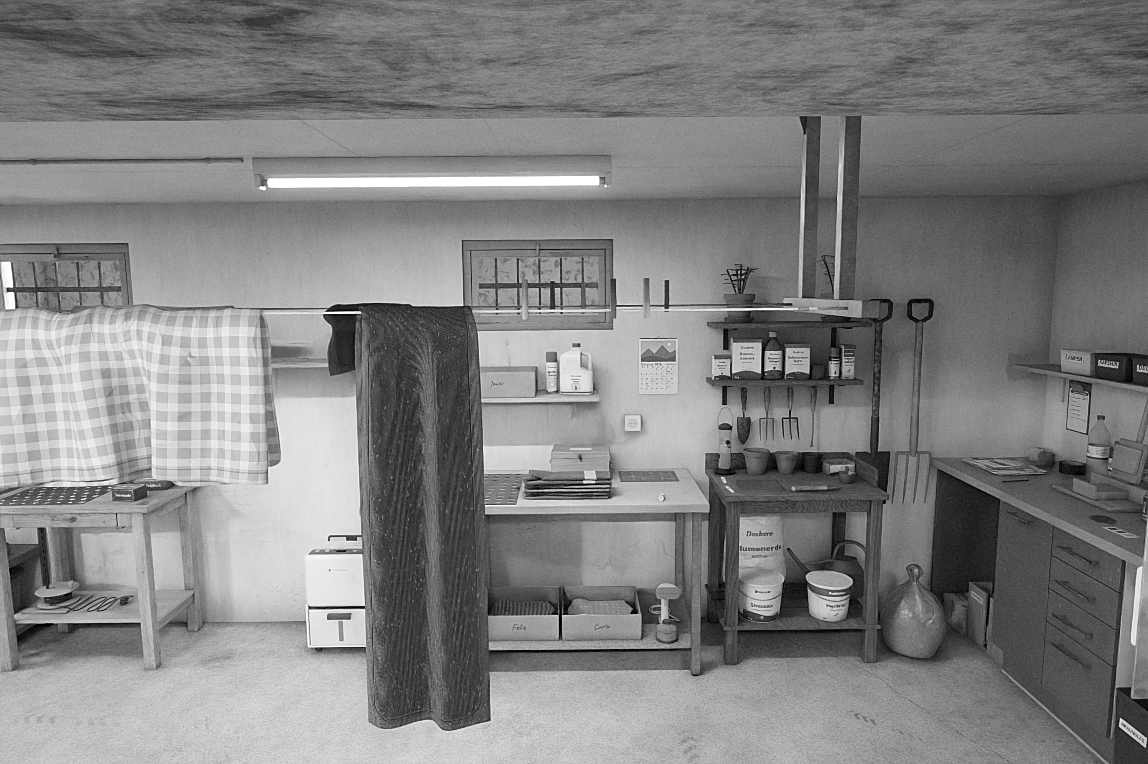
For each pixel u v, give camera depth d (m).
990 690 3.432
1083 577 2.924
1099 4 0.434
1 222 3.921
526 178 2.632
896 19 0.456
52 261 3.984
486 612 1.419
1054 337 3.995
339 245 3.946
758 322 3.871
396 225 3.934
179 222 3.926
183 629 4.121
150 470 1.410
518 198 3.826
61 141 2.294
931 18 0.454
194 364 1.341
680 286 3.984
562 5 0.429
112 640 3.997
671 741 3.066
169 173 2.929
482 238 3.945
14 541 4.144
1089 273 3.720
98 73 0.554
